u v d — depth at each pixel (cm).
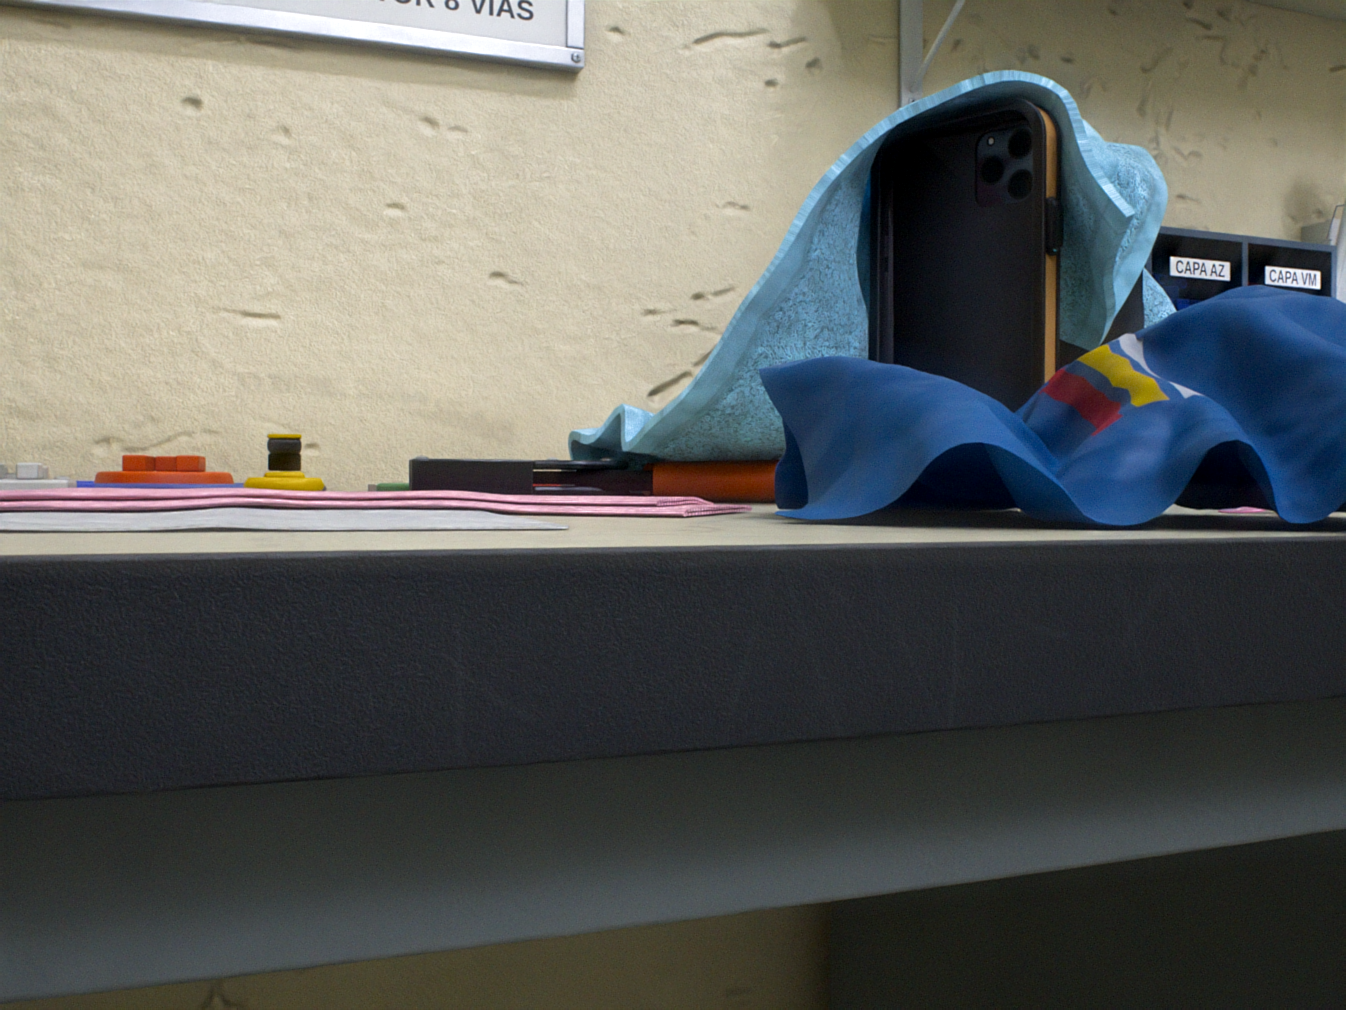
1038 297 47.0
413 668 18.0
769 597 20.0
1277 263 110.8
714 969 102.6
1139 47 116.5
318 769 17.5
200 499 32.9
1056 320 47.7
